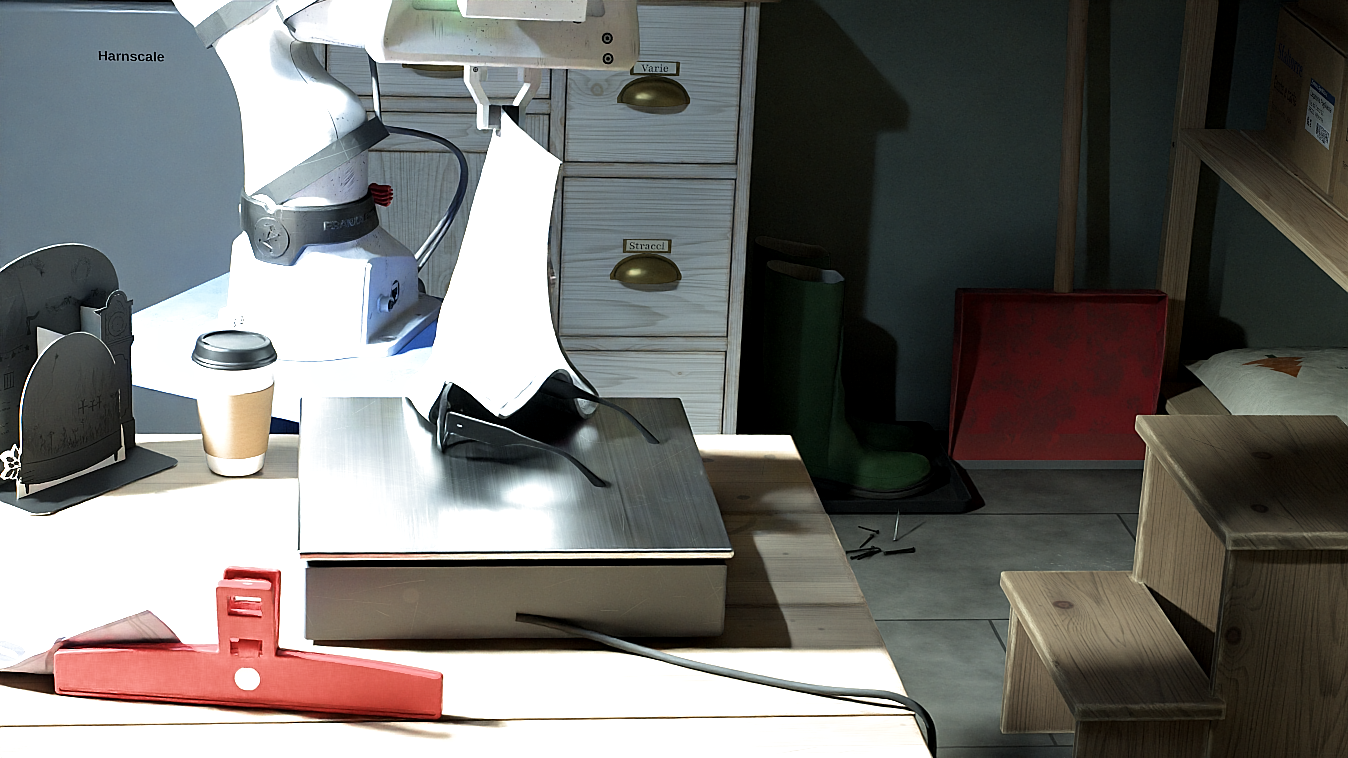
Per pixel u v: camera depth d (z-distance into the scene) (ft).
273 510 7.099
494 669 6.292
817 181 15.311
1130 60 15.290
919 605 13.597
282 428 8.428
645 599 6.427
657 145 13.180
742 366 15.622
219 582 5.937
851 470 14.794
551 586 6.388
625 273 13.309
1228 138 14.999
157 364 8.278
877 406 15.798
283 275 8.322
